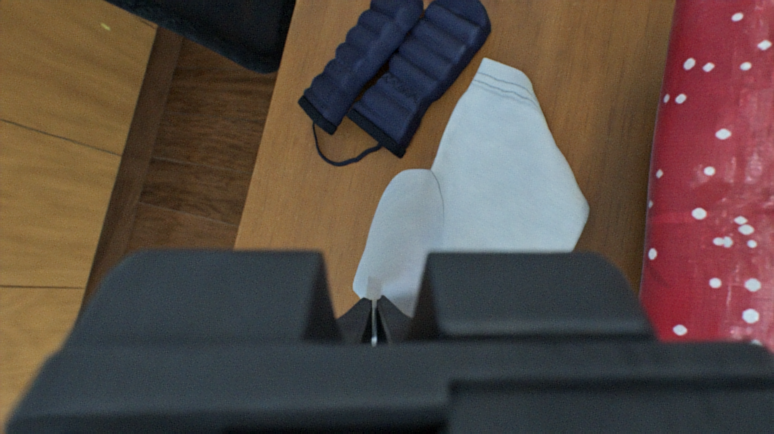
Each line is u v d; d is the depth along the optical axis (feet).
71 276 4.338
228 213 4.426
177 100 5.011
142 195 4.999
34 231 3.993
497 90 0.874
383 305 0.423
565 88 0.848
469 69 0.936
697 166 0.522
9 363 3.997
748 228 0.482
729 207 0.497
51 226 4.108
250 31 2.113
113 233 4.813
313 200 1.047
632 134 0.787
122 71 4.435
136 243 4.913
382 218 0.653
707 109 0.523
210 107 4.773
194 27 1.796
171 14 1.738
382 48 0.926
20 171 3.823
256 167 1.135
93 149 4.318
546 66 0.870
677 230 0.514
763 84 0.492
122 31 4.369
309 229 1.038
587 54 0.841
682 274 0.501
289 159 1.096
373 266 0.520
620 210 0.776
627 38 0.816
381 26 0.915
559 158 0.793
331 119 0.952
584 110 0.827
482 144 0.887
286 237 1.062
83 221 4.350
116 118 4.461
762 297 0.462
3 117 3.656
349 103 0.962
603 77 0.823
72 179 4.198
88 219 4.388
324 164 1.050
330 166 1.042
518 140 0.836
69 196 4.200
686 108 0.539
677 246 0.510
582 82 0.837
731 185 0.503
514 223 0.838
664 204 0.533
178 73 5.078
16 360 4.042
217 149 4.630
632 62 0.806
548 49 0.873
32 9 3.705
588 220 0.794
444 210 0.798
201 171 4.675
